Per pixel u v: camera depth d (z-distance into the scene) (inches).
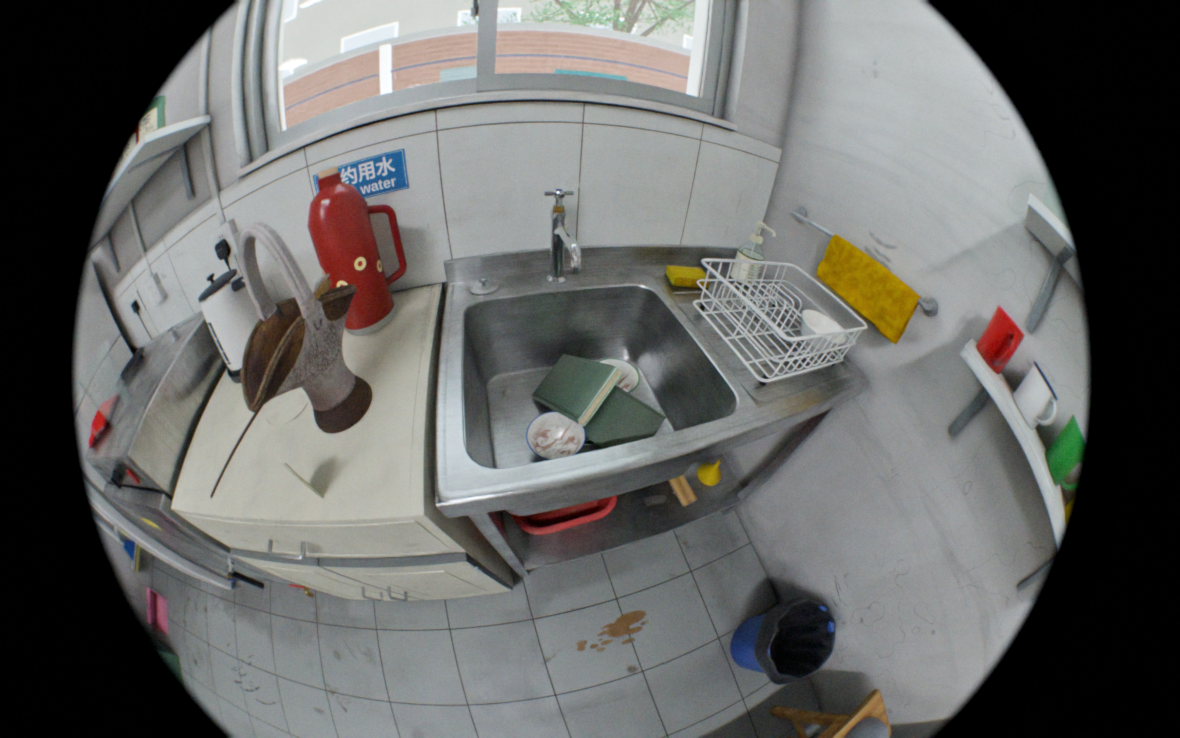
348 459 13.71
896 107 9.41
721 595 35.00
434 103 15.41
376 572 16.89
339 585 20.03
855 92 12.36
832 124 16.88
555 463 15.01
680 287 28.84
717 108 22.22
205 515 8.22
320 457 13.43
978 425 9.76
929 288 13.66
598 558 39.70
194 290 14.49
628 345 32.94
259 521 9.89
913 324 15.96
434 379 20.16
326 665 19.98
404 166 18.56
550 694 24.82
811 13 9.63
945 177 8.51
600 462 15.19
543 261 28.18
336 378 13.91
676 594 35.65
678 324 24.89
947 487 12.23
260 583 15.07
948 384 12.92
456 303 24.64
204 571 15.50
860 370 22.48
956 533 10.05
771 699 21.06
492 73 16.75
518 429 26.60
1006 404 5.47
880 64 7.81
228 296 13.08
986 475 8.27
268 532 10.99
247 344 9.33
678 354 25.49
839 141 17.18
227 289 12.86
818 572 26.65
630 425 25.08
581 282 27.90
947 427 12.97
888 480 19.04
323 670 19.11
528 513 20.82
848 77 11.94
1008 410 5.28
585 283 27.80
